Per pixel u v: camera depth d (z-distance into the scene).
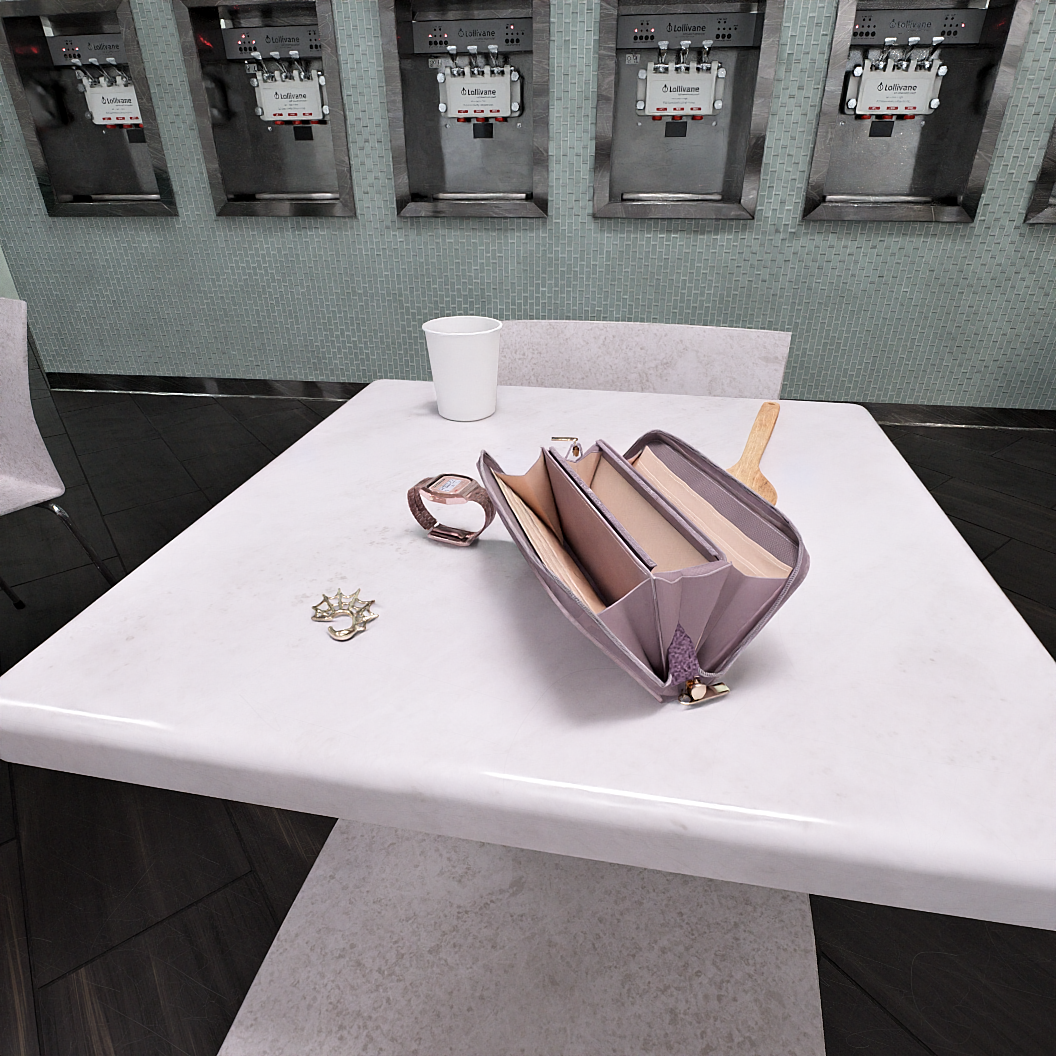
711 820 0.285
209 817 1.166
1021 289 2.504
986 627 0.392
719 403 0.739
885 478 0.570
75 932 0.992
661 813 0.288
